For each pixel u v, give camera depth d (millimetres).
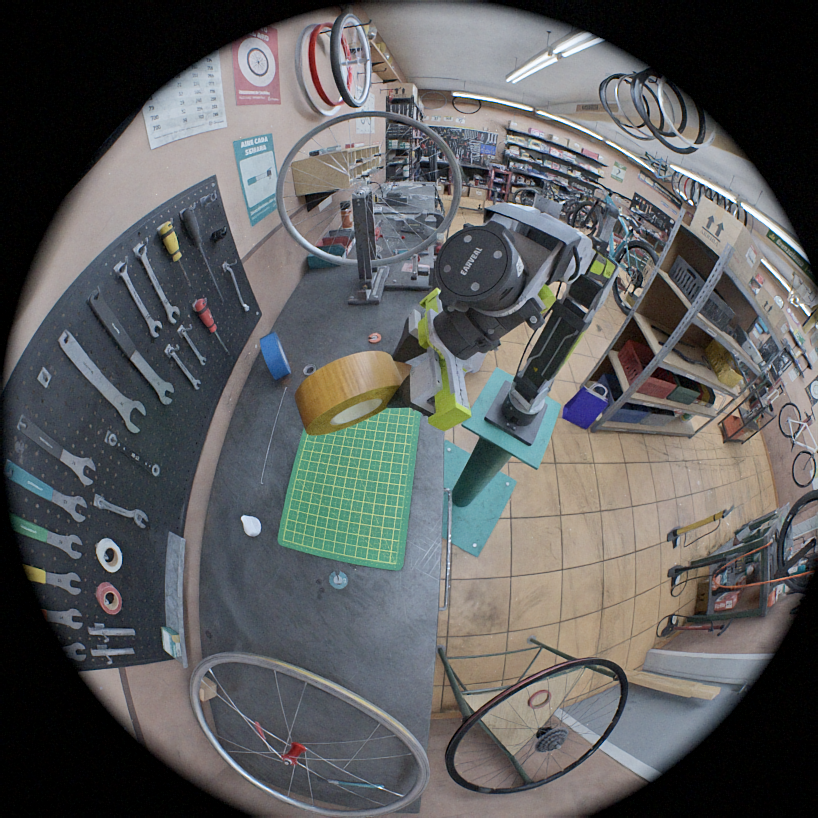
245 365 752
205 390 543
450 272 172
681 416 1680
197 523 508
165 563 335
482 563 1315
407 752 264
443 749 485
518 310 209
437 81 1593
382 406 344
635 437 1710
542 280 169
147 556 282
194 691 200
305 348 811
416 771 217
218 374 594
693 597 967
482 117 2724
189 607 378
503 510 1458
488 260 154
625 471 1571
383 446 658
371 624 462
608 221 1304
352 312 896
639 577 1182
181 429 456
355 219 669
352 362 258
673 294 938
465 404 235
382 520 574
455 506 1453
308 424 266
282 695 327
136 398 298
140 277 230
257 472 611
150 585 261
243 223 525
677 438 1722
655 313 1118
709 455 1635
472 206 4041
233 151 295
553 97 1226
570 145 2666
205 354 523
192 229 309
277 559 514
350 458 640
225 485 586
